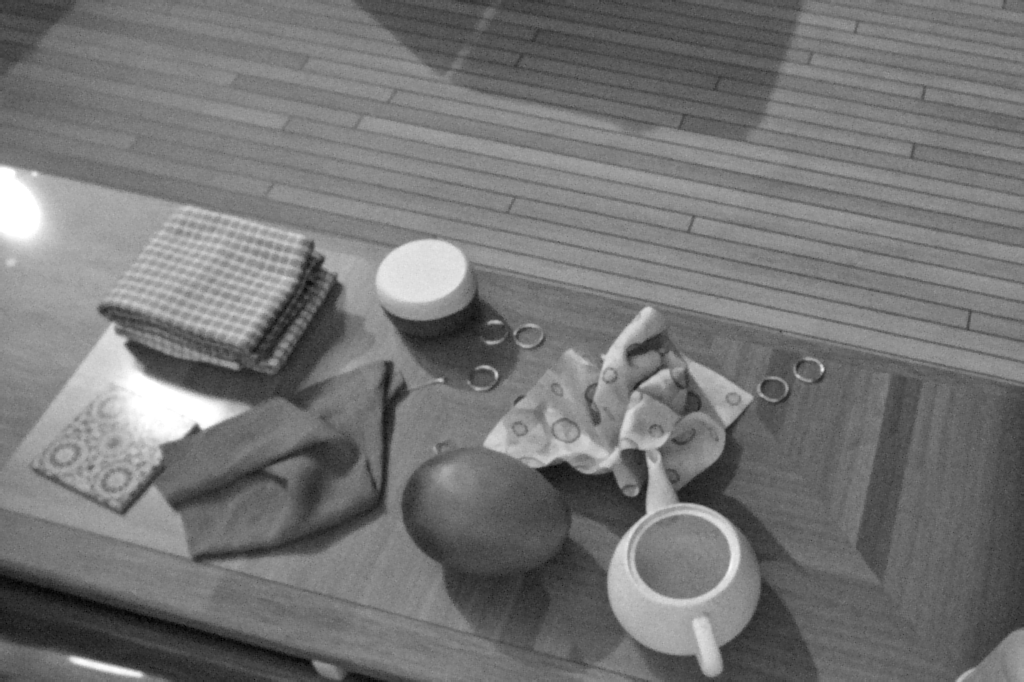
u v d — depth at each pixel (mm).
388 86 2694
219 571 992
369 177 2508
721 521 940
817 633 967
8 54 2737
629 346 1035
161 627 1024
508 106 2659
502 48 2788
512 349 1144
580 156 2562
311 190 2480
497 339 1152
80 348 1136
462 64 2748
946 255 2402
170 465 1050
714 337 1159
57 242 1221
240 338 1070
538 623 968
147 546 1004
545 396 1086
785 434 1089
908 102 2697
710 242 2411
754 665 949
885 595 990
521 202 2471
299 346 1141
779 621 973
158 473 1049
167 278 1101
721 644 926
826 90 2717
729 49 2804
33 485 1039
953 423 1101
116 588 981
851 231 2438
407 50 2776
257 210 2440
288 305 1112
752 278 2352
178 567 994
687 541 1004
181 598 976
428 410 1098
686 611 893
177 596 977
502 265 2359
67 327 1152
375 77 2713
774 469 1065
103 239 1225
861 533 1026
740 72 2751
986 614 981
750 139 2608
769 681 941
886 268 2376
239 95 2664
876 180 2534
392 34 2812
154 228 1236
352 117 2625
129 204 1257
